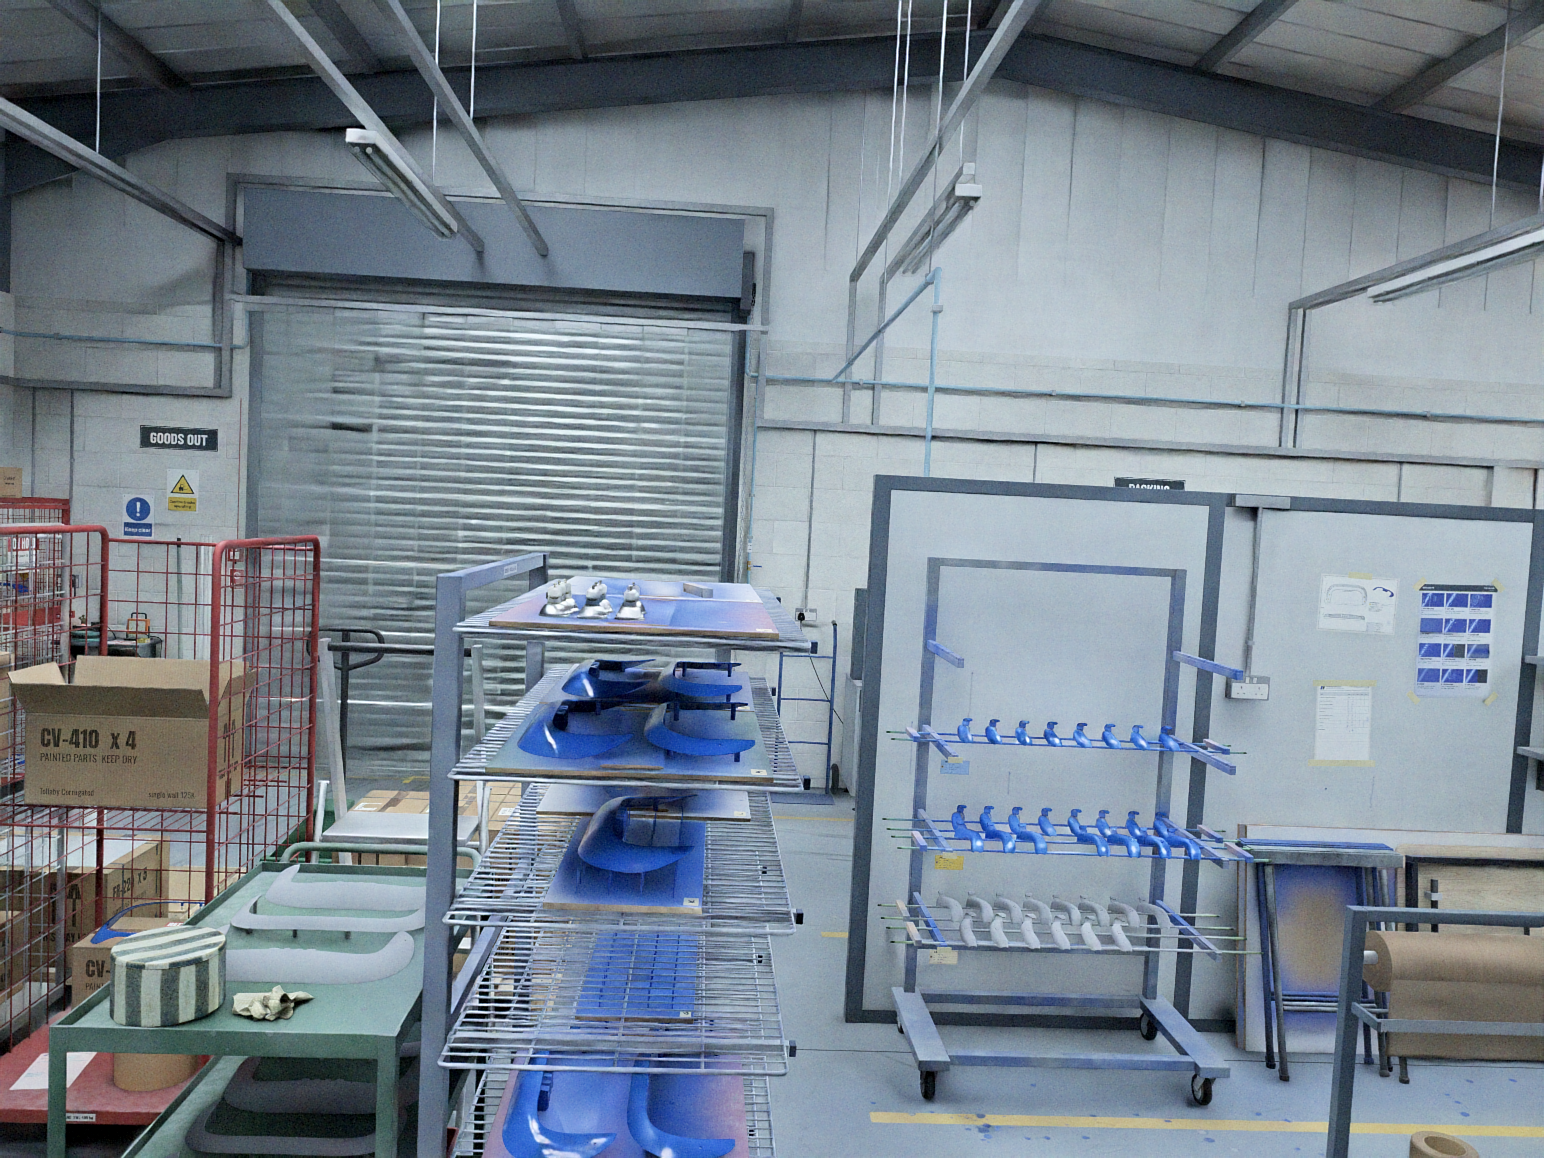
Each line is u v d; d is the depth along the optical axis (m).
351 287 7.529
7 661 3.691
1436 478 7.987
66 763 3.217
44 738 3.207
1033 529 4.163
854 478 7.783
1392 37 6.962
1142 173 7.879
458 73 7.376
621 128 7.686
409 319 7.173
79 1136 3.252
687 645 1.860
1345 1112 2.308
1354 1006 2.285
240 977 2.237
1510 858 4.249
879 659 4.160
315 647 3.808
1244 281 7.959
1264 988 4.065
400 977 2.291
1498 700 4.290
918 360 7.757
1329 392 7.913
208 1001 2.079
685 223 7.332
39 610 6.723
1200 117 7.637
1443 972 2.256
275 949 2.287
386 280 7.400
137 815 6.415
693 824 2.306
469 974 2.113
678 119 7.701
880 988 4.235
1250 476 7.919
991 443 7.816
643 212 7.726
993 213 7.844
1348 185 7.956
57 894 3.812
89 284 7.573
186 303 7.611
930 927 3.780
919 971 4.239
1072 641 4.195
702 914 1.835
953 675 4.180
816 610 7.780
